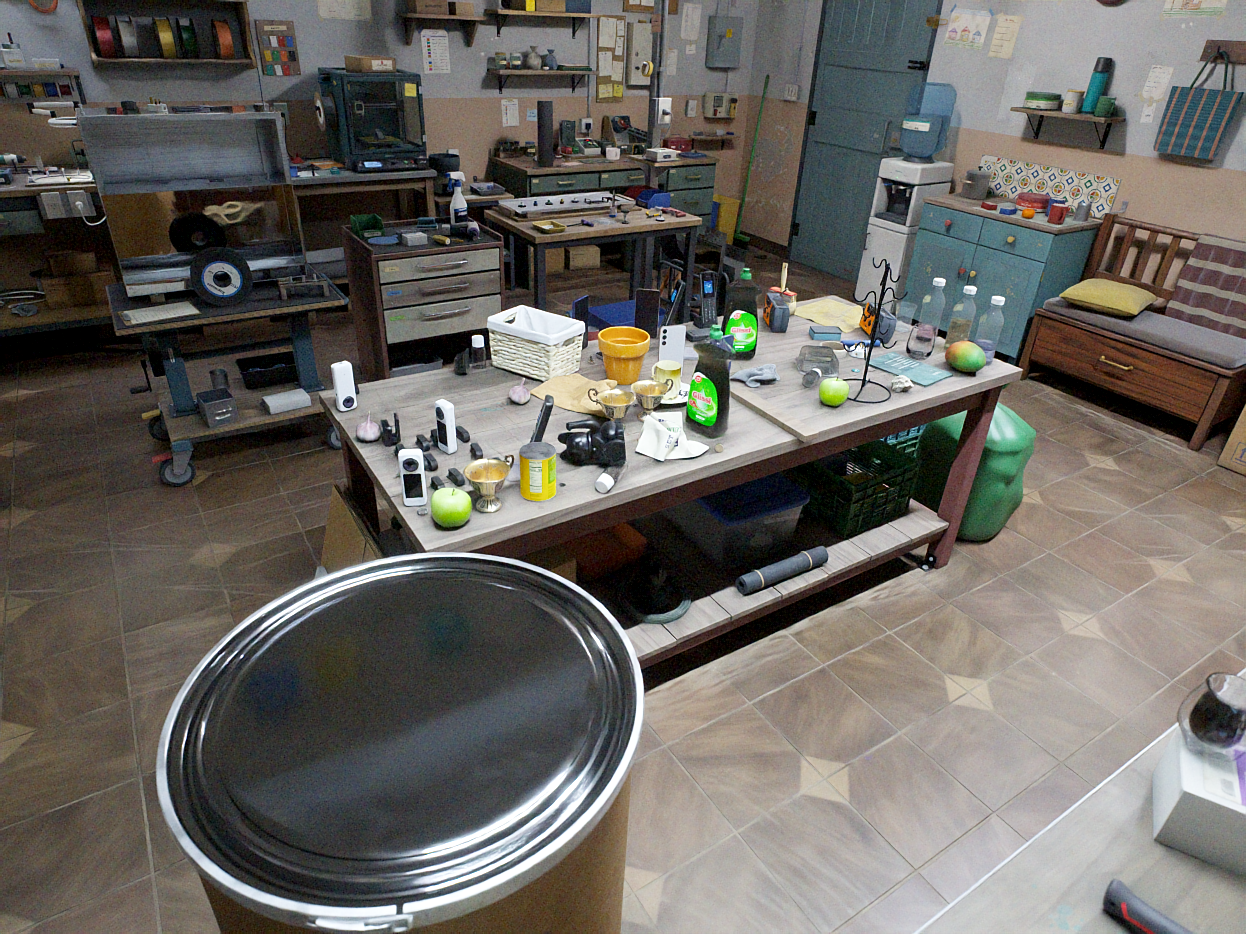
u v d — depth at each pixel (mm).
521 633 1086
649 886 1718
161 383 3810
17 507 2854
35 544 2670
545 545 1709
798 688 2244
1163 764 1017
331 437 3266
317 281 2978
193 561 2627
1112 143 4082
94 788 1867
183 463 2979
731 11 5784
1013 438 2713
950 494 2634
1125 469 3464
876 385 2248
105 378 3826
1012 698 2246
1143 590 2711
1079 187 4262
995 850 1827
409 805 846
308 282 2963
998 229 4228
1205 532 3048
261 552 2685
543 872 818
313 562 2649
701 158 5579
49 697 2099
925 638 2451
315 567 2626
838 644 2410
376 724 938
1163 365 3670
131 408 3564
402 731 931
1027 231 4097
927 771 2012
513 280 5243
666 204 3908
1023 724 2163
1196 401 3589
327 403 1999
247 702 959
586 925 965
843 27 5319
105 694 2117
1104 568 2814
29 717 2039
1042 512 3124
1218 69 3633
